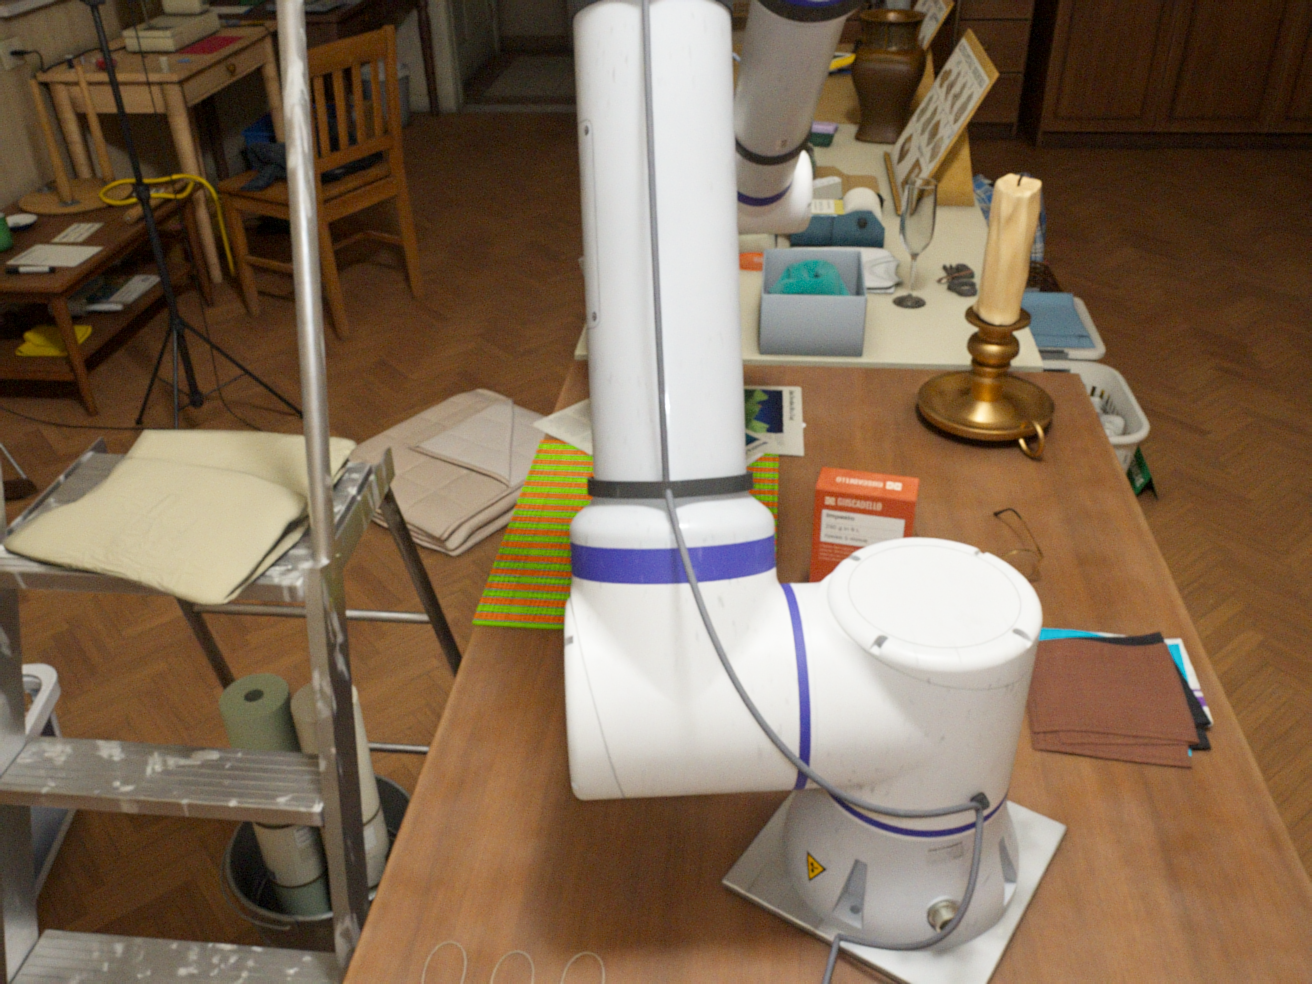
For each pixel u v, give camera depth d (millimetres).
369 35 3493
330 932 1600
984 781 871
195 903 1907
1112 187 4889
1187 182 4921
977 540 1428
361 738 1556
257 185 3645
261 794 1202
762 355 1882
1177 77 5134
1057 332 3114
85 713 2299
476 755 1138
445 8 5927
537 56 7320
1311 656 2358
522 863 1025
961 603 852
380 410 3350
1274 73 5087
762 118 1155
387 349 3699
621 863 1023
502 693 1213
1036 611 844
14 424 3331
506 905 988
